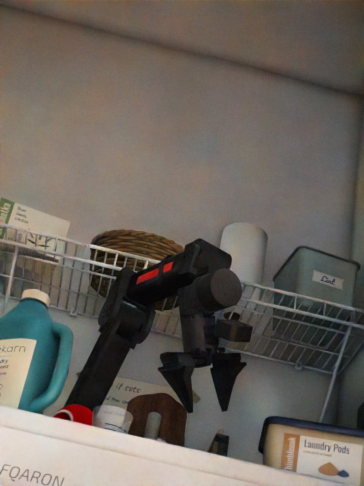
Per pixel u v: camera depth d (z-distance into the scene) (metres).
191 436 2.174
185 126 2.667
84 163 2.534
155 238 2.134
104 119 2.627
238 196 2.569
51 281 2.184
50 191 2.465
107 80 2.705
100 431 1.338
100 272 2.124
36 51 2.715
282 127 2.732
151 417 1.425
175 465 1.335
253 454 2.178
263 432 1.502
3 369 1.486
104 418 2.157
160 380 2.235
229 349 2.303
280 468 1.424
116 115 2.642
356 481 1.415
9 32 2.736
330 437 1.450
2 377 1.477
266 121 2.733
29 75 2.663
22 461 1.294
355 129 2.780
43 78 2.666
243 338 1.488
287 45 2.742
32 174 2.484
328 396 2.119
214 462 1.344
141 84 2.721
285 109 2.771
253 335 2.346
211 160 2.618
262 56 2.793
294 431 1.454
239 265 2.203
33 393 1.470
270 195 2.591
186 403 1.511
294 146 2.701
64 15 2.786
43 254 2.101
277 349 2.338
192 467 1.336
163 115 2.674
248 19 2.686
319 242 2.536
